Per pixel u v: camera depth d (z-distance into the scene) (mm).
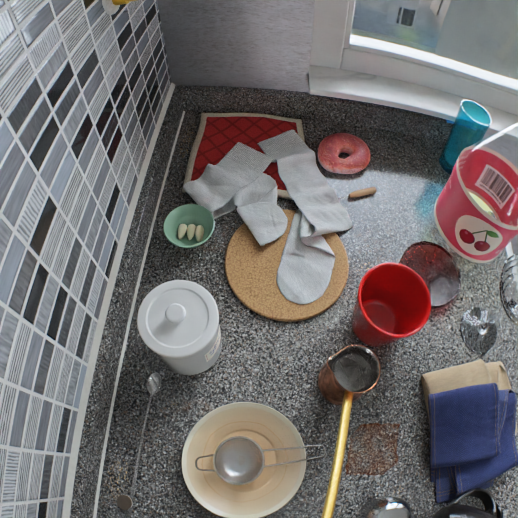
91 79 382
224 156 665
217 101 700
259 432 469
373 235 590
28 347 328
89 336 466
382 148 670
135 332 543
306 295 542
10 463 288
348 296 549
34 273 332
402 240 584
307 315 532
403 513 363
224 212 619
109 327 492
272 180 628
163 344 423
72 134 367
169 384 509
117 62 438
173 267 584
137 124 550
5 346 291
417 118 643
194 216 604
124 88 478
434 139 678
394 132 689
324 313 540
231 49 608
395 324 518
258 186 624
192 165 658
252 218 590
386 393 484
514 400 405
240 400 495
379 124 682
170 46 613
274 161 645
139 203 574
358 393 449
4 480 274
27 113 281
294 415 482
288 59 610
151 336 427
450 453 408
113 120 462
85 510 404
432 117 638
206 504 423
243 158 660
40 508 331
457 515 342
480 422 403
